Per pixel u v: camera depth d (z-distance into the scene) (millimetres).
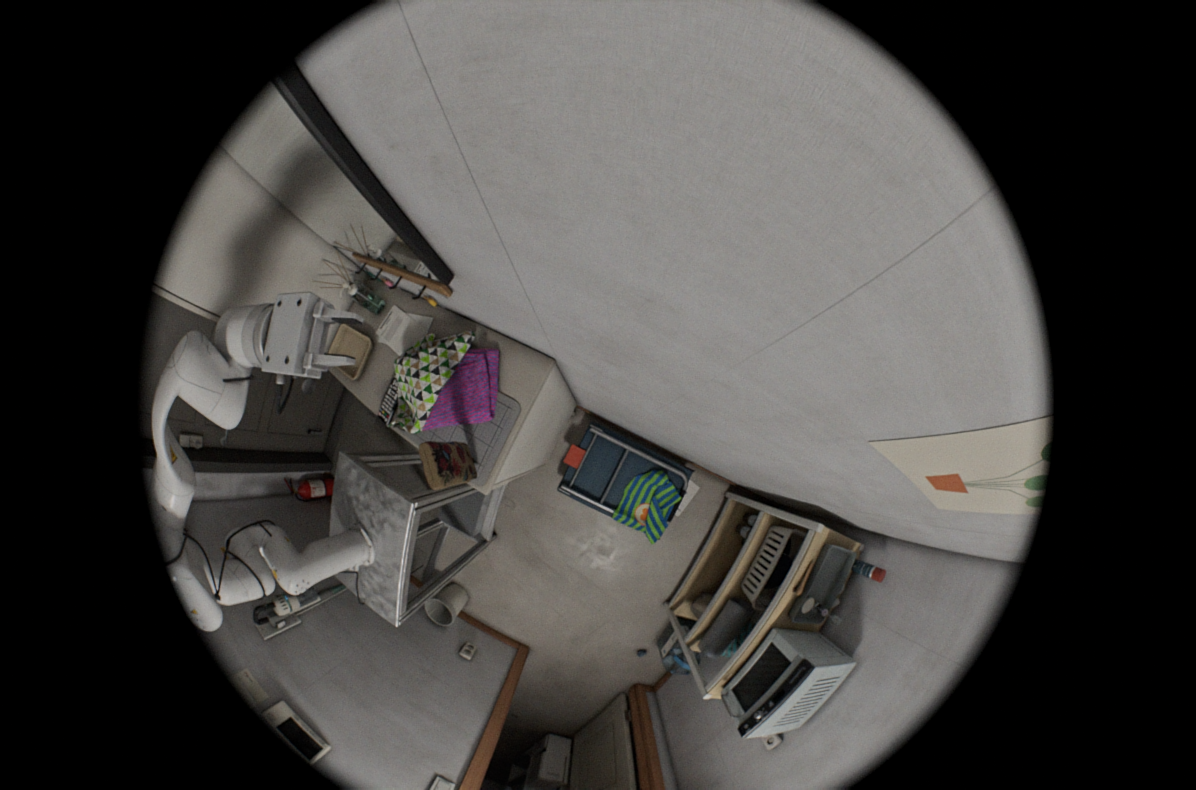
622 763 580
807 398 214
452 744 383
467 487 847
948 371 66
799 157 54
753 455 547
